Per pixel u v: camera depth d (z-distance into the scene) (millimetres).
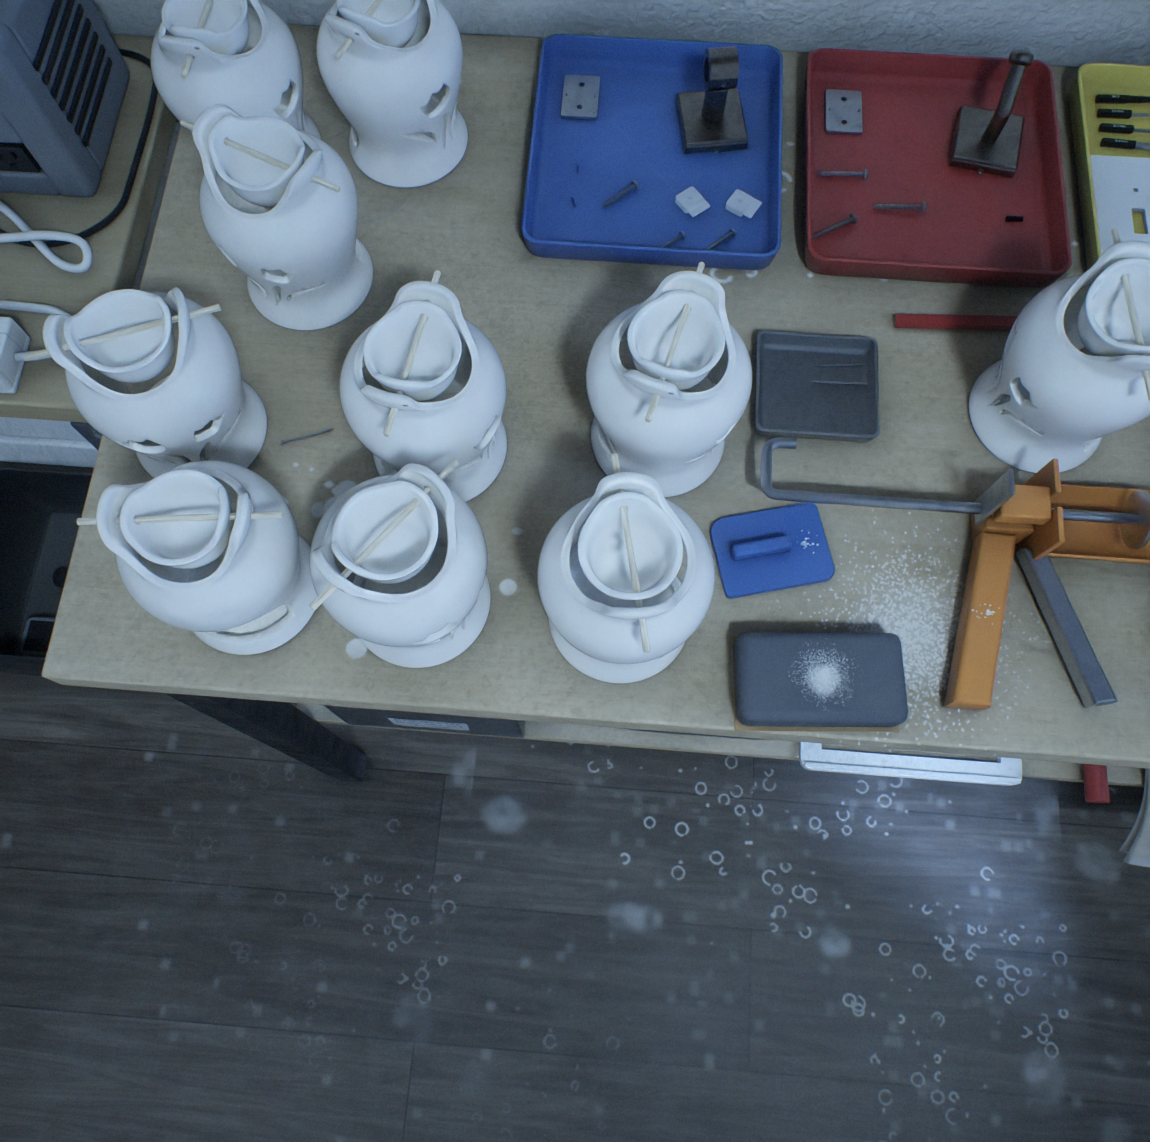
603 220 804
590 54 849
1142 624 694
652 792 1460
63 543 1591
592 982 1377
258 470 738
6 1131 1323
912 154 823
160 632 698
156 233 807
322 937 1399
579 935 1397
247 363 767
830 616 698
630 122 836
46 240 829
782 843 1435
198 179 824
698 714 676
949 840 1434
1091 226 776
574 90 842
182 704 1508
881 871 1421
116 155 857
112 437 644
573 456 739
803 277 788
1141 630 692
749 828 1442
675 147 827
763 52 834
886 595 702
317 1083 1339
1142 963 1379
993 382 724
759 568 704
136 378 621
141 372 615
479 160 828
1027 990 1369
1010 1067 1338
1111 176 808
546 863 1429
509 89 852
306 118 817
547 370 763
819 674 653
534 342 771
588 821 1447
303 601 687
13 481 1498
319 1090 1336
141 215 850
